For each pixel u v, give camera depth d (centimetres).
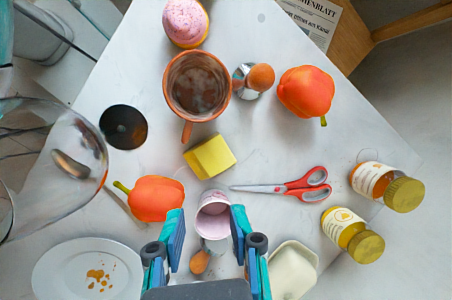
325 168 39.6
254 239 12.6
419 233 38.7
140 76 30.8
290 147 38.1
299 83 28.1
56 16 65.8
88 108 30.9
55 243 36.3
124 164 34.2
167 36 29.8
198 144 33.8
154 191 29.4
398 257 39.2
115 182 30.8
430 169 43.2
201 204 33.4
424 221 39.1
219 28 30.6
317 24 59.1
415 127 51.1
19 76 76.3
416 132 50.2
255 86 25.7
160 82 31.4
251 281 9.9
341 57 63.6
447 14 45.1
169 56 30.6
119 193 35.5
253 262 11.0
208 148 32.3
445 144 43.5
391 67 70.4
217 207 39.1
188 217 39.0
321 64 34.5
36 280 35.8
